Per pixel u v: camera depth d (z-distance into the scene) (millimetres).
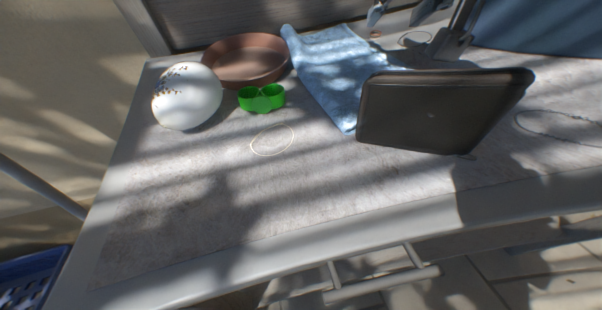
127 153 302
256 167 266
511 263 940
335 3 480
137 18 415
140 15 412
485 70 183
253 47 455
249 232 217
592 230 724
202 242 215
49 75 509
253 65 411
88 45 477
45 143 636
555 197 224
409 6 561
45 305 202
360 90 318
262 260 203
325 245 207
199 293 193
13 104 545
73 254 225
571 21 318
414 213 220
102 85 542
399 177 243
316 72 347
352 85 327
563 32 327
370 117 237
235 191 247
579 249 969
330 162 262
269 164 267
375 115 233
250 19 464
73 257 223
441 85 189
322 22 503
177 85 264
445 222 214
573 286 899
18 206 807
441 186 233
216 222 226
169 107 263
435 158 255
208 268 204
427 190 231
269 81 370
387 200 227
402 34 445
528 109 290
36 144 634
